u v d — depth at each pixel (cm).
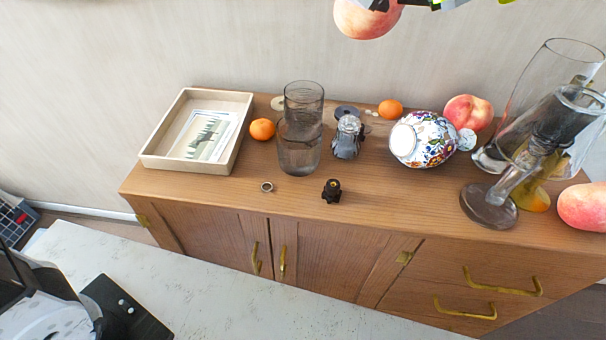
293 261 65.1
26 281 21.7
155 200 52.8
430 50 60.8
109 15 64.9
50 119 93.6
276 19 60.5
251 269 73.7
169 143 60.1
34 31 70.5
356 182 55.1
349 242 55.2
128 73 75.9
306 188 53.8
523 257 50.5
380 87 68.8
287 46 64.5
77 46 72.0
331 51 63.9
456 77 64.4
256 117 67.4
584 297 120.1
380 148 61.5
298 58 66.2
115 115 88.1
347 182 55.0
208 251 69.0
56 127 96.1
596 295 120.8
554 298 60.7
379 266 60.9
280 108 69.1
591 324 113.2
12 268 22.9
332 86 70.4
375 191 53.8
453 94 67.5
